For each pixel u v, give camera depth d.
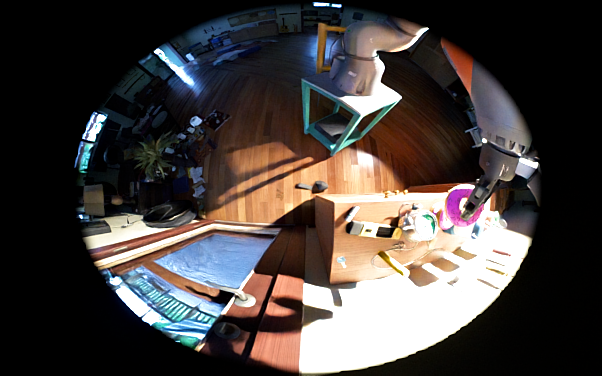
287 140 1.209
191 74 1.308
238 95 1.240
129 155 0.803
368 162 1.202
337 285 0.313
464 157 1.219
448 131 1.235
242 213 1.178
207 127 1.218
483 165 0.081
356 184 1.192
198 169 1.159
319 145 1.207
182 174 1.162
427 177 1.199
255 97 1.236
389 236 0.312
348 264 0.320
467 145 1.232
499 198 0.340
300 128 1.215
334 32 1.473
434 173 1.202
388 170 1.199
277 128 1.214
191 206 1.012
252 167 1.197
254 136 1.210
